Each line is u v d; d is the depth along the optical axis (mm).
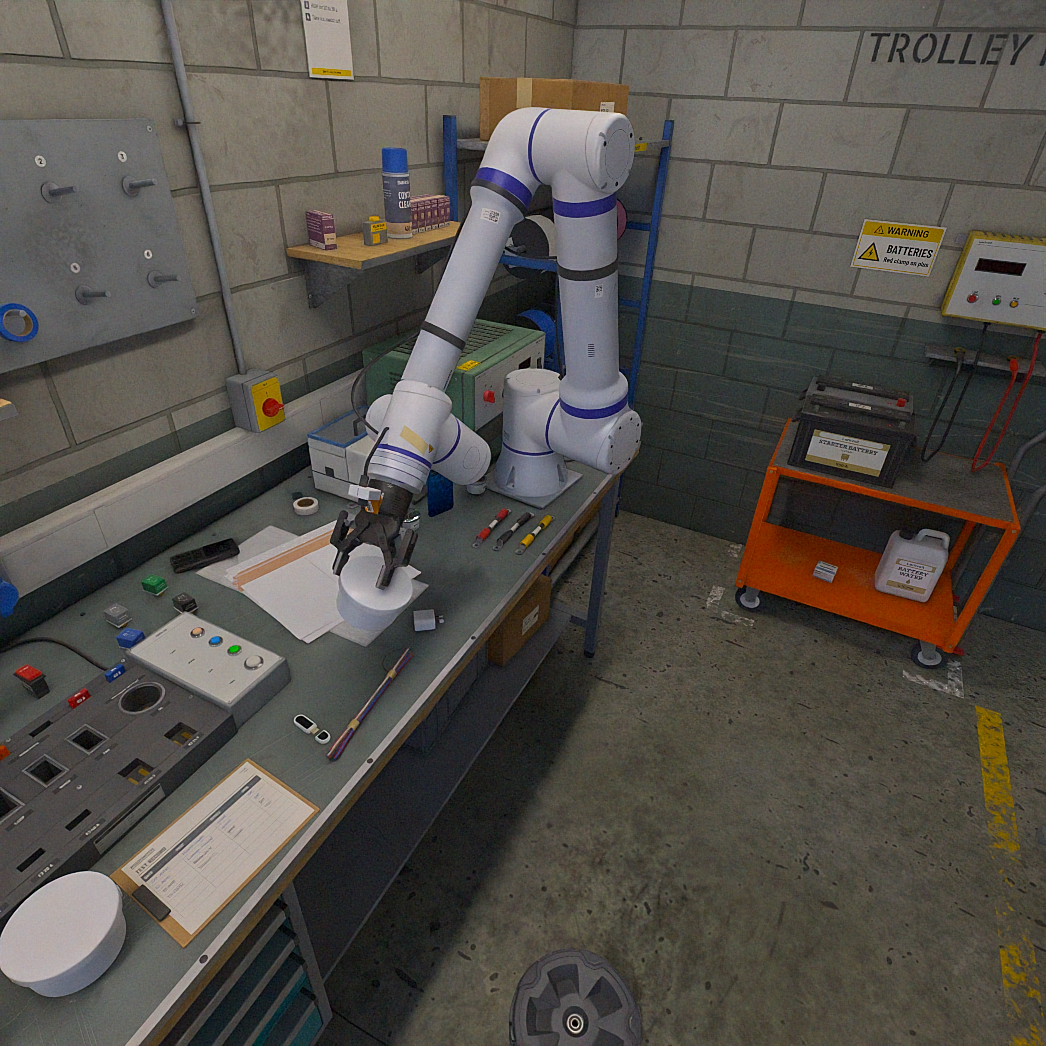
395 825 1692
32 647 1193
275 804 949
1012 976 1616
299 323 1623
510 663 2188
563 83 1758
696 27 2260
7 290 1031
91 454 1245
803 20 2123
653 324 2828
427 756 1871
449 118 1850
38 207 1037
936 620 2431
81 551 1229
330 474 1633
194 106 1234
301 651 1211
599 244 1200
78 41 1038
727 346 2730
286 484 1710
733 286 2607
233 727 1041
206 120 1262
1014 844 1909
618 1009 1464
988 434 2236
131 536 1317
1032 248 2049
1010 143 2039
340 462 1594
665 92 2394
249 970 924
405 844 1651
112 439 1274
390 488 1036
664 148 2412
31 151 1008
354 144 1619
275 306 1541
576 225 1176
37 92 1008
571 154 1093
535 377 1623
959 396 2433
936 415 2284
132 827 911
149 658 1104
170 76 1179
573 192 1138
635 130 2499
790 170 2334
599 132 1056
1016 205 2103
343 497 1668
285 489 1689
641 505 3301
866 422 2178
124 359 1250
